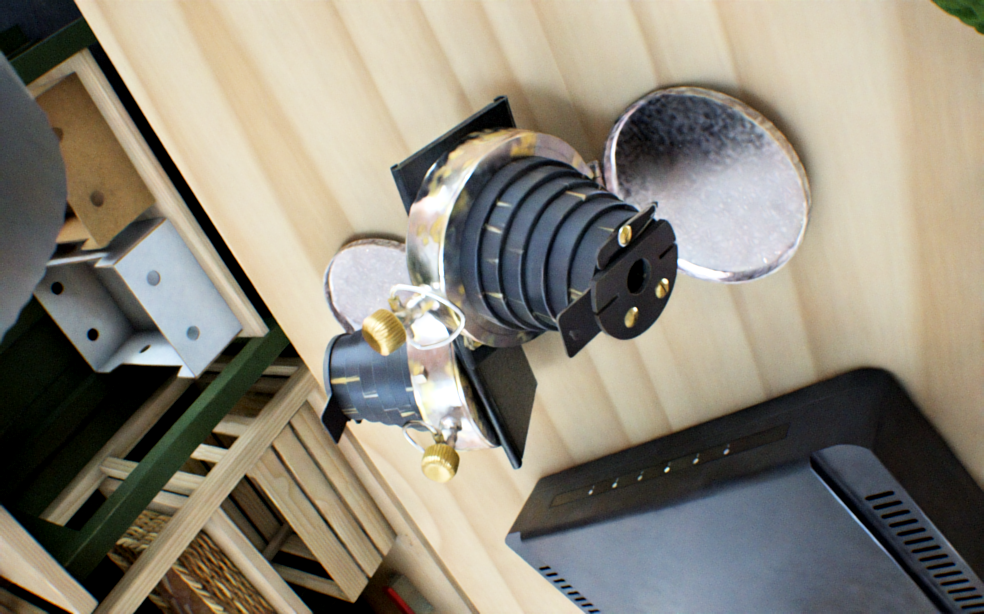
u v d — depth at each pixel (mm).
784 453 236
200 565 1599
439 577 2105
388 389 260
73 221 1592
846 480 228
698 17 195
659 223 198
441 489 401
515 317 210
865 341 233
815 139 201
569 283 193
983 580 229
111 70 1648
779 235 217
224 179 321
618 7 203
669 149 220
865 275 220
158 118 315
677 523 270
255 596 1712
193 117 305
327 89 265
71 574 1270
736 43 195
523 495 371
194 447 1471
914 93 182
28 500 1704
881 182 200
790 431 242
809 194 203
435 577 2116
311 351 373
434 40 234
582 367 297
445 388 244
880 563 238
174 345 1502
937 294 212
